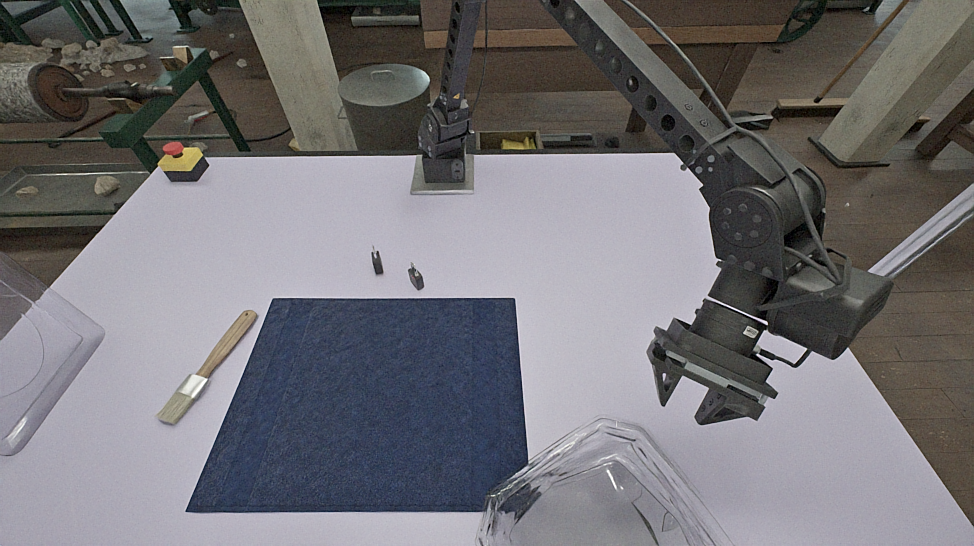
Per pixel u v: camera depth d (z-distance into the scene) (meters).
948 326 1.487
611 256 0.784
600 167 0.981
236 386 0.611
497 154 1.026
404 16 3.542
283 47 1.621
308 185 0.941
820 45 3.271
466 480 0.519
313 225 0.849
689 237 0.817
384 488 0.513
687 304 0.706
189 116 2.508
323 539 0.481
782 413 0.577
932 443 1.213
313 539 0.481
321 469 0.529
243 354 0.647
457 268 0.766
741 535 0.481
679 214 0.864
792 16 3.131
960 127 2.058
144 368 0.632
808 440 0.552
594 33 0.396
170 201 0.906
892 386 1.334
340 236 0.827
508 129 2.437
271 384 0.608
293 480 0.520
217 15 3.874
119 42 3.426
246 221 0.859
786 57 3.116
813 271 0.325
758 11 1.142
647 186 0.930
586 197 0.905
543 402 0.591
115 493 0.515
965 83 2.800
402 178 0.957
